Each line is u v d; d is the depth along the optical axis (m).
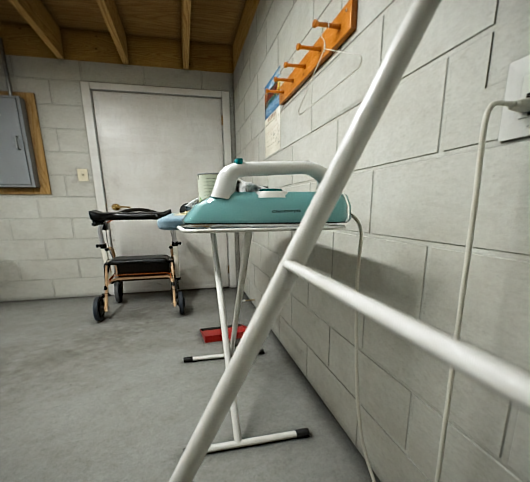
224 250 2.820
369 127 0.171
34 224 2.440
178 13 2.050
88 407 1.172
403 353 0.711
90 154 2.405
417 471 0.694
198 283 2.837
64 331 1.900
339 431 1.036
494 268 0.485
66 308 2.337
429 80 0.582
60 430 1.051
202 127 2.549
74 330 1.914
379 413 0.824
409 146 0.645
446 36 0.539
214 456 0.936
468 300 0.535
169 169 2.567
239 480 0.853
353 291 0.114
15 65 2.191
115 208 2.536
